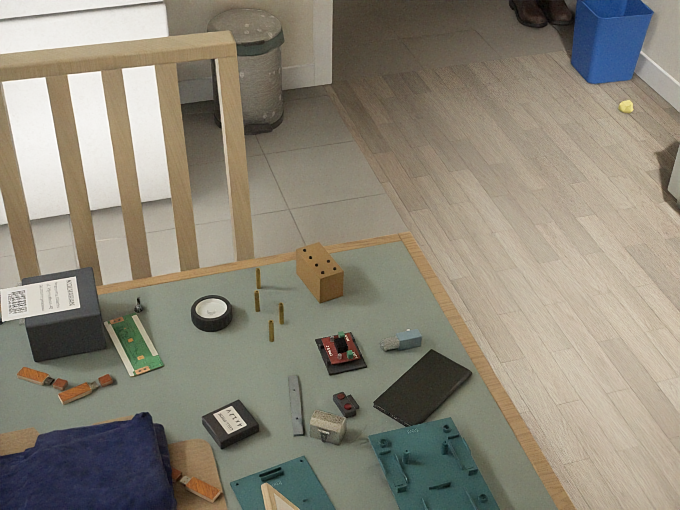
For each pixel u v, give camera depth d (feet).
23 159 9.219
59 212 9.685
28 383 4.776
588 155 10.972
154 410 4.649
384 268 5.509
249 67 10.677
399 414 4.604
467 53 12.890
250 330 5.094
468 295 9.058
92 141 9.318
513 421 4.624
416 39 13.194
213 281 5.400
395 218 9.987
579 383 8.191
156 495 4.102
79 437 4.398
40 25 8.489
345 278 5.435
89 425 4.570
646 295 9.091
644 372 8.303
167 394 4.731
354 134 11.257
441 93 12.038
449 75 12.405
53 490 4.132
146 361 4.891
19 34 8.483
